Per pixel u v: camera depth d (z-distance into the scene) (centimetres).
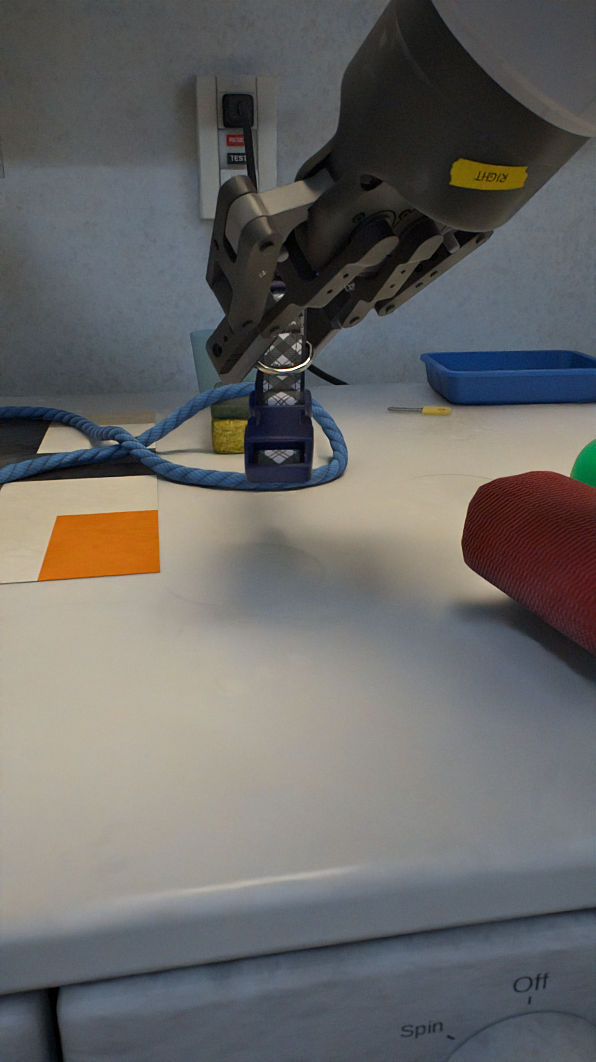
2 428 62.7
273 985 20.3
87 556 38.7
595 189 85.2
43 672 28.9
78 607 33.8
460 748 24.6
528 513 29.1
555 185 84.3
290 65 76.6
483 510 31.1
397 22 24.7
